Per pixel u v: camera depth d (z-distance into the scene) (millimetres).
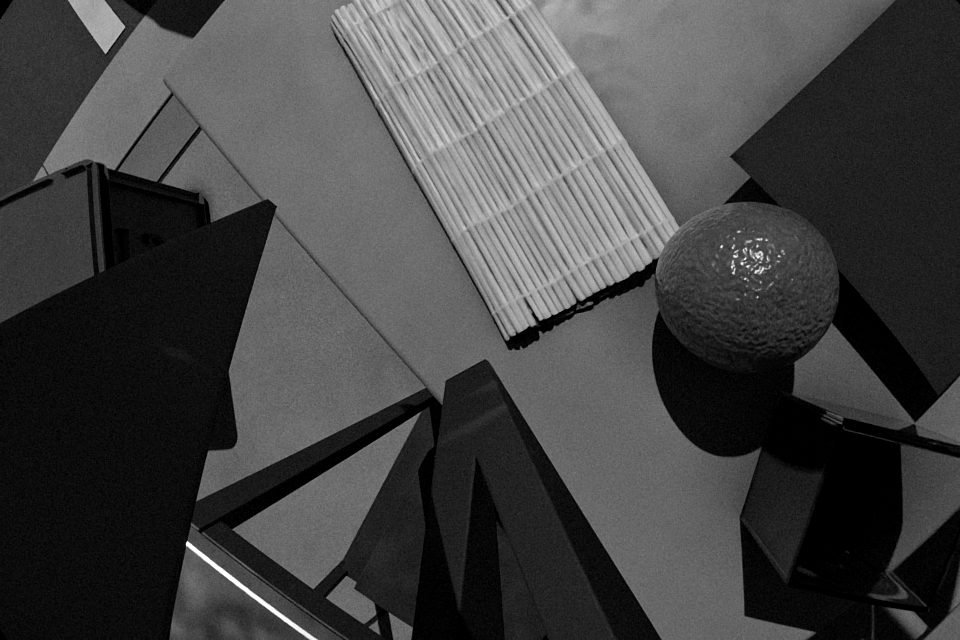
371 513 985
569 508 80
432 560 84
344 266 321
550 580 71
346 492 1140
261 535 1194
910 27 231
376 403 1117
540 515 76
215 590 305
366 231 317
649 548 287
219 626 306
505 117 289
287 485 438
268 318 1167
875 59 235
